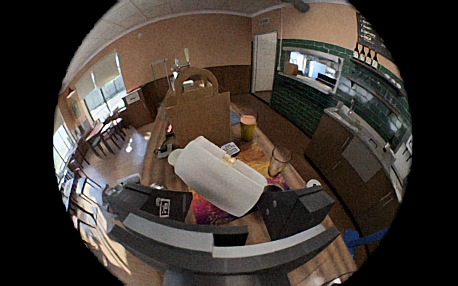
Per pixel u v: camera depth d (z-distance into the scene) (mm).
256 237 247
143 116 2186
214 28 1858
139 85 1932
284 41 1517
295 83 1823
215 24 1776
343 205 847
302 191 55
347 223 620
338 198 955
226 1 998
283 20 1174
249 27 2063
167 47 1767
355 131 665
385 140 412
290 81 1922
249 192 107
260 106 2907
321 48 941
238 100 3210
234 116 742
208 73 311
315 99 1531
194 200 342
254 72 3073
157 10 695
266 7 1148
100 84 1183
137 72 1779
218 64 2655
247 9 1381
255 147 532
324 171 1178
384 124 405
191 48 2061
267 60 3025
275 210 77
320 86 1257
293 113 2174
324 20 522
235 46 2421
